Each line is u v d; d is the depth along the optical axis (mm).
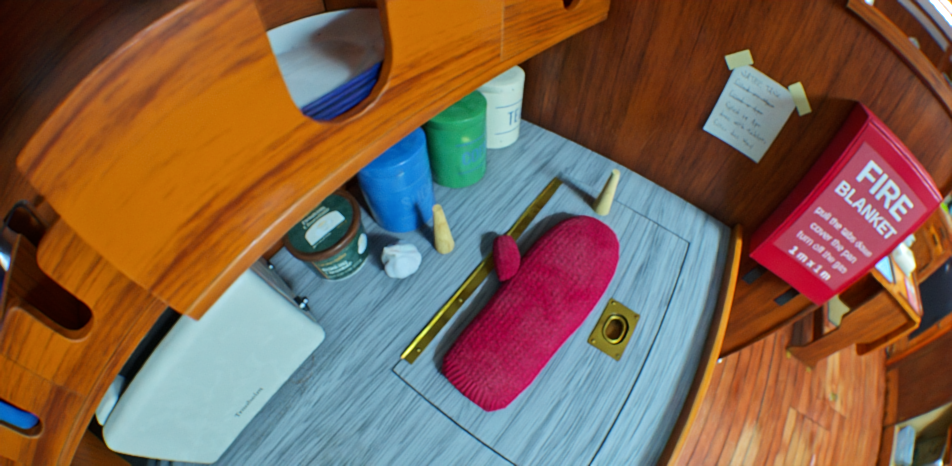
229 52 77
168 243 86
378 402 307
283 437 270
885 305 577
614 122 481
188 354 167
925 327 625
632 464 265
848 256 267
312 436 276
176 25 54
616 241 406
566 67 463
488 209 465
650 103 416
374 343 347
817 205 277
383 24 133
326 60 210
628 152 503
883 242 208
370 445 278
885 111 159
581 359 339
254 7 74
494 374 312
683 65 343
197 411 185
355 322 361
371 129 161
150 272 81
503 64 231
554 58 464
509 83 447
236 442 254
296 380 312
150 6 121
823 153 262
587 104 490
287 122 115
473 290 389
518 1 198
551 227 448
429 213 442
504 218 456
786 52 231
